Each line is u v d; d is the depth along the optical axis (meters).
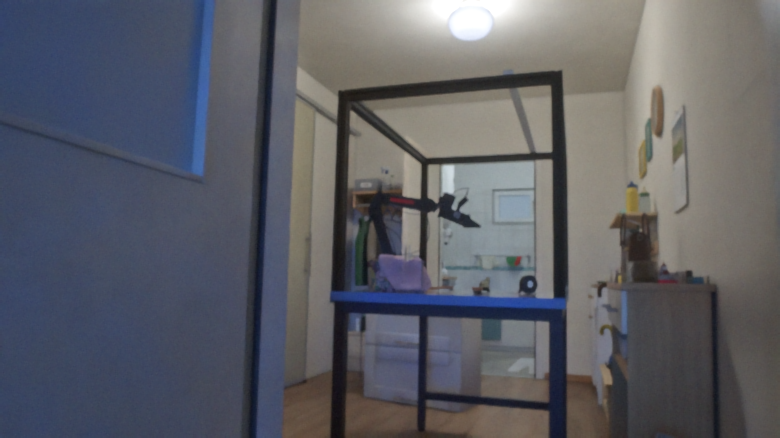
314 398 3.852
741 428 1.490
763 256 1.318
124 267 0.709
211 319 0.904
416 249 4.597
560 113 1.835
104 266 0.675
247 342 1.049
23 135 0.563
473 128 5.285
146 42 0.776
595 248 4.804
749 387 1.425
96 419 0.658
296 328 4.337
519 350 6.651
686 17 2.153
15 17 0.571
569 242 4.882
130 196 0.721
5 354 0.541
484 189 7.728
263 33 1.116
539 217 4.988
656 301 1.829
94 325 0.658
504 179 7.651
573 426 3.230
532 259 7.401
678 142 2.347
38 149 0.582
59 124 0.630
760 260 1.340
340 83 4.896
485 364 5.629
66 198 0.619
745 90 1.435
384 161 5.551
